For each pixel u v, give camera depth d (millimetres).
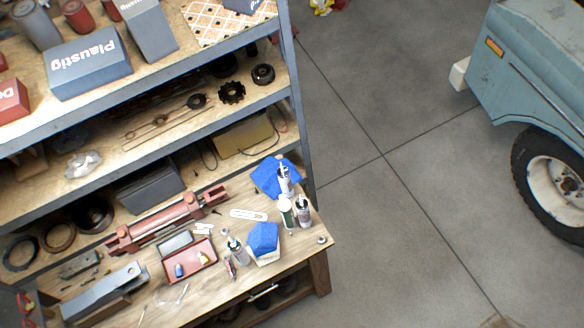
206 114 1798
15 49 1571
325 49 3608
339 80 3447
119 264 1966
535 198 2599
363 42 3601
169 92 1849
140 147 1757
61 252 2022
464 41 3499
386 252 2783
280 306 2561
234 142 2078
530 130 2389
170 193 2063
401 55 3498
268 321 2663
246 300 2575
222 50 1509
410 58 3475
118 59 1396
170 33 1416
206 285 1881
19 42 1586
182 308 1846
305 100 3392
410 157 3074
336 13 3782
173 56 1473
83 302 1738
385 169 3051
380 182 3010
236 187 2084
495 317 2540
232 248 1719
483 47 2257
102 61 1399
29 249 2046
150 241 1983
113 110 1836
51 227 2079
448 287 2645
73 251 2018
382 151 3118
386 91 3353
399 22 3662
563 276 2604
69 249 2025
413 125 3190
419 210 2889
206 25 1518
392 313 2610
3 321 2829
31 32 1435
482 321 2538
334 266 2776
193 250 1958
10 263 2010
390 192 2968
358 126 3234
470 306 2582
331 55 3572
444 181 2964
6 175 1762
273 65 1882
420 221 2853
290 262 1890
